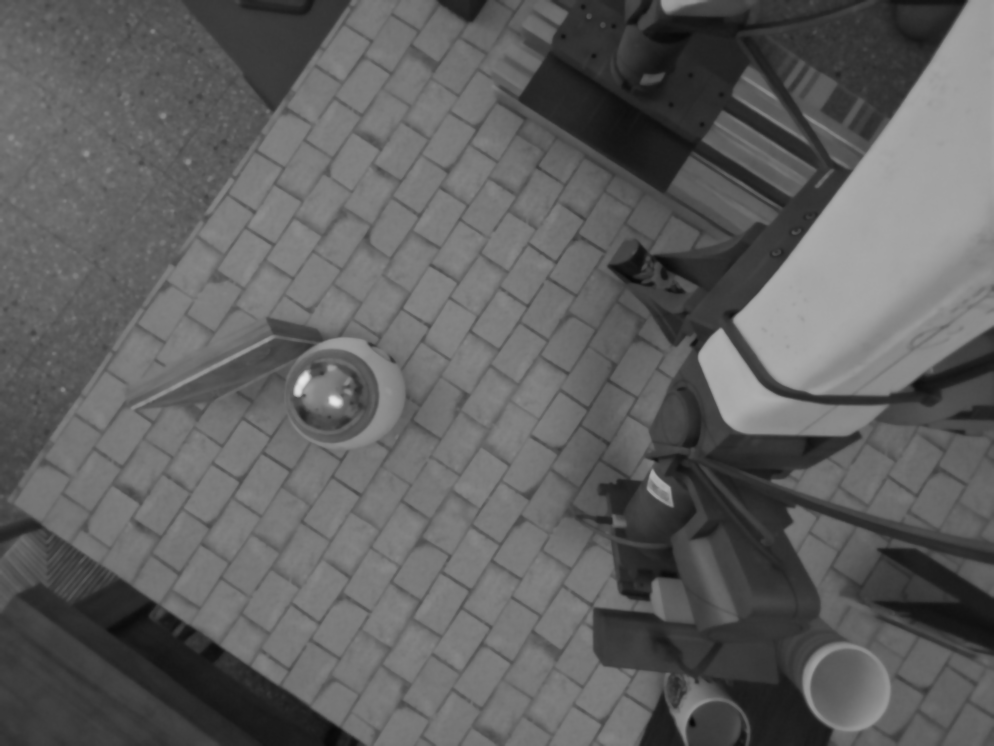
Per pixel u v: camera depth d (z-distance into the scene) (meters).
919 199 0.108
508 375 0.441
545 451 0.439
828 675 0.383
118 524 0.435
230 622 0.432
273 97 0.936
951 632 0.344
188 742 0.487
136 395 0.340
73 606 0.550
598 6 0.397
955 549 0.127
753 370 0.164
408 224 0.447
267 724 0.589
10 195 1.269
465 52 0.454
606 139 0.403
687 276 0.365
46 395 1.248
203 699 0.567
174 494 0.436
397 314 0.443
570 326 0.443
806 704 0.427
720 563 0.208
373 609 0.432
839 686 0.370
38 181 1.271
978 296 0.109
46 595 0.513
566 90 0.405
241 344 0.342
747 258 0.227
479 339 0.443
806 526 0.436
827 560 0.435
